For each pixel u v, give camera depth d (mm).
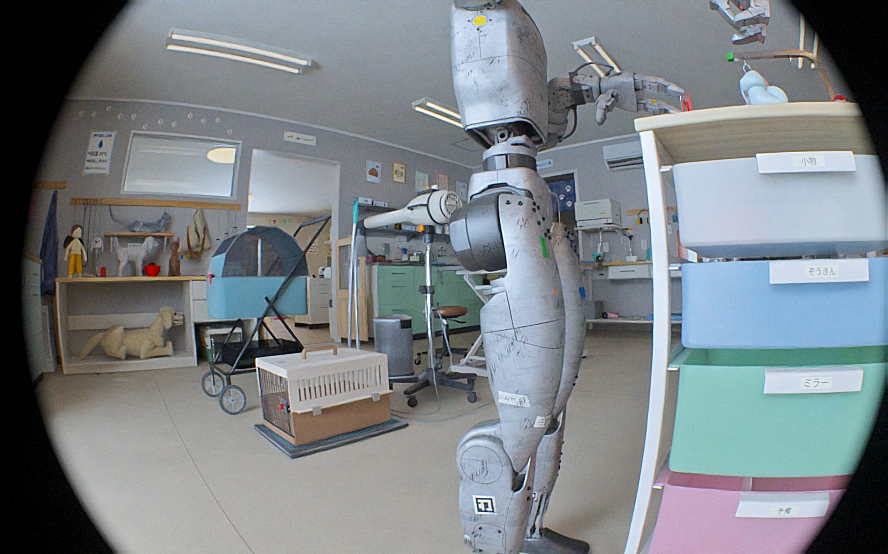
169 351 2501
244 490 925
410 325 2552
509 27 527
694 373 403
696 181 396
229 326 3079
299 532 763
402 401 2008
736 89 2708
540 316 457
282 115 3580
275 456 1209
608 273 4140
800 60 1751
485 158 620
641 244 4339
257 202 7367
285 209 8342
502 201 482
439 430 1571
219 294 1644
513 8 528
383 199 4730
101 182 2218
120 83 2003
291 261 1943
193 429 1332
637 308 4415
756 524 315
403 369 2519
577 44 2475
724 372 377
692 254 668
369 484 1071
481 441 494
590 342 3790
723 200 375
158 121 2603
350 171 4360
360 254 2535
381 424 1573
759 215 346
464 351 3161
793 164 292
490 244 479
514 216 467
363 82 3129
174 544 563
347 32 2310
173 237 2848
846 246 319
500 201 482
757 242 352
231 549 624
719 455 370
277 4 1810
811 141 342
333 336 4506
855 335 256
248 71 2572
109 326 2318
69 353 1910
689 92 3014
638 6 1899
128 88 2137
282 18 1980
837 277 263
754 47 1943
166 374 2225
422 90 3387
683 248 3547
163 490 790
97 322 2222
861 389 242
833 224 277
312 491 990
